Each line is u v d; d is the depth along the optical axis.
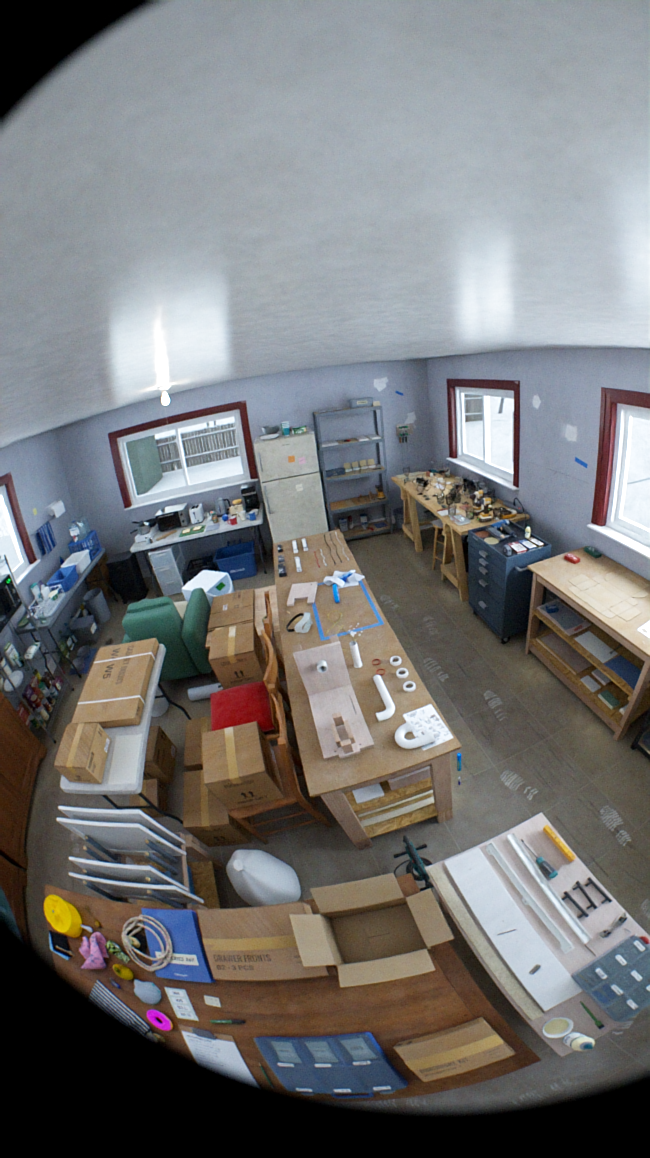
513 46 0.067
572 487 2.975
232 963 0.378
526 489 3.588
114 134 0.058
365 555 4.786
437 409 5.095
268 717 1.778
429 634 3.302
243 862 1.031
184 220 0.209
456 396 4.620
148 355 0.836
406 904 0.765
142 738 1.283
